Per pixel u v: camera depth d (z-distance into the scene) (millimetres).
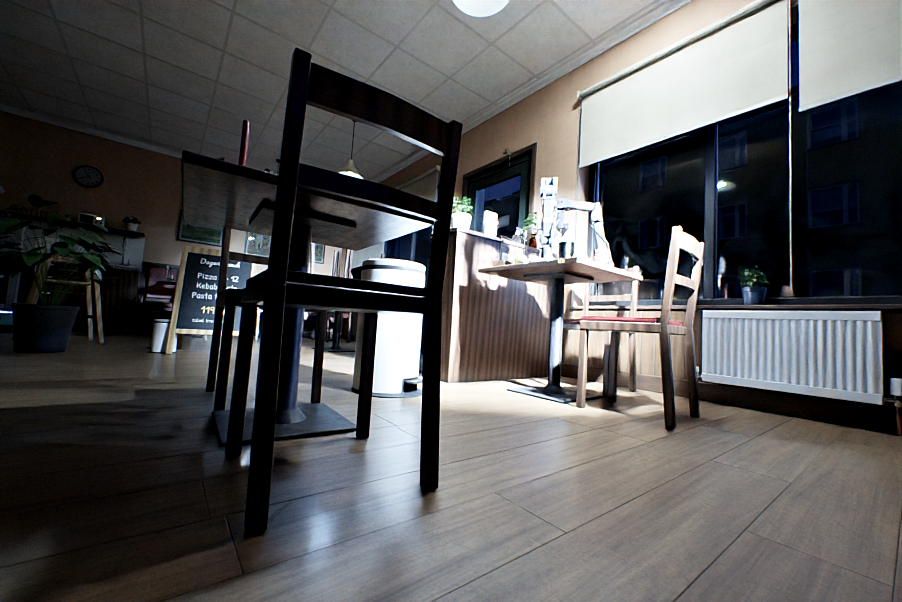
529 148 3668
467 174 4418
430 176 5039
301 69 674
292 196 683
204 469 864
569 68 3368
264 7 2964
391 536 640
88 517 642
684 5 2641
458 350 2431
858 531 759
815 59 2029
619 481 944
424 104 4141
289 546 595
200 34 3296
